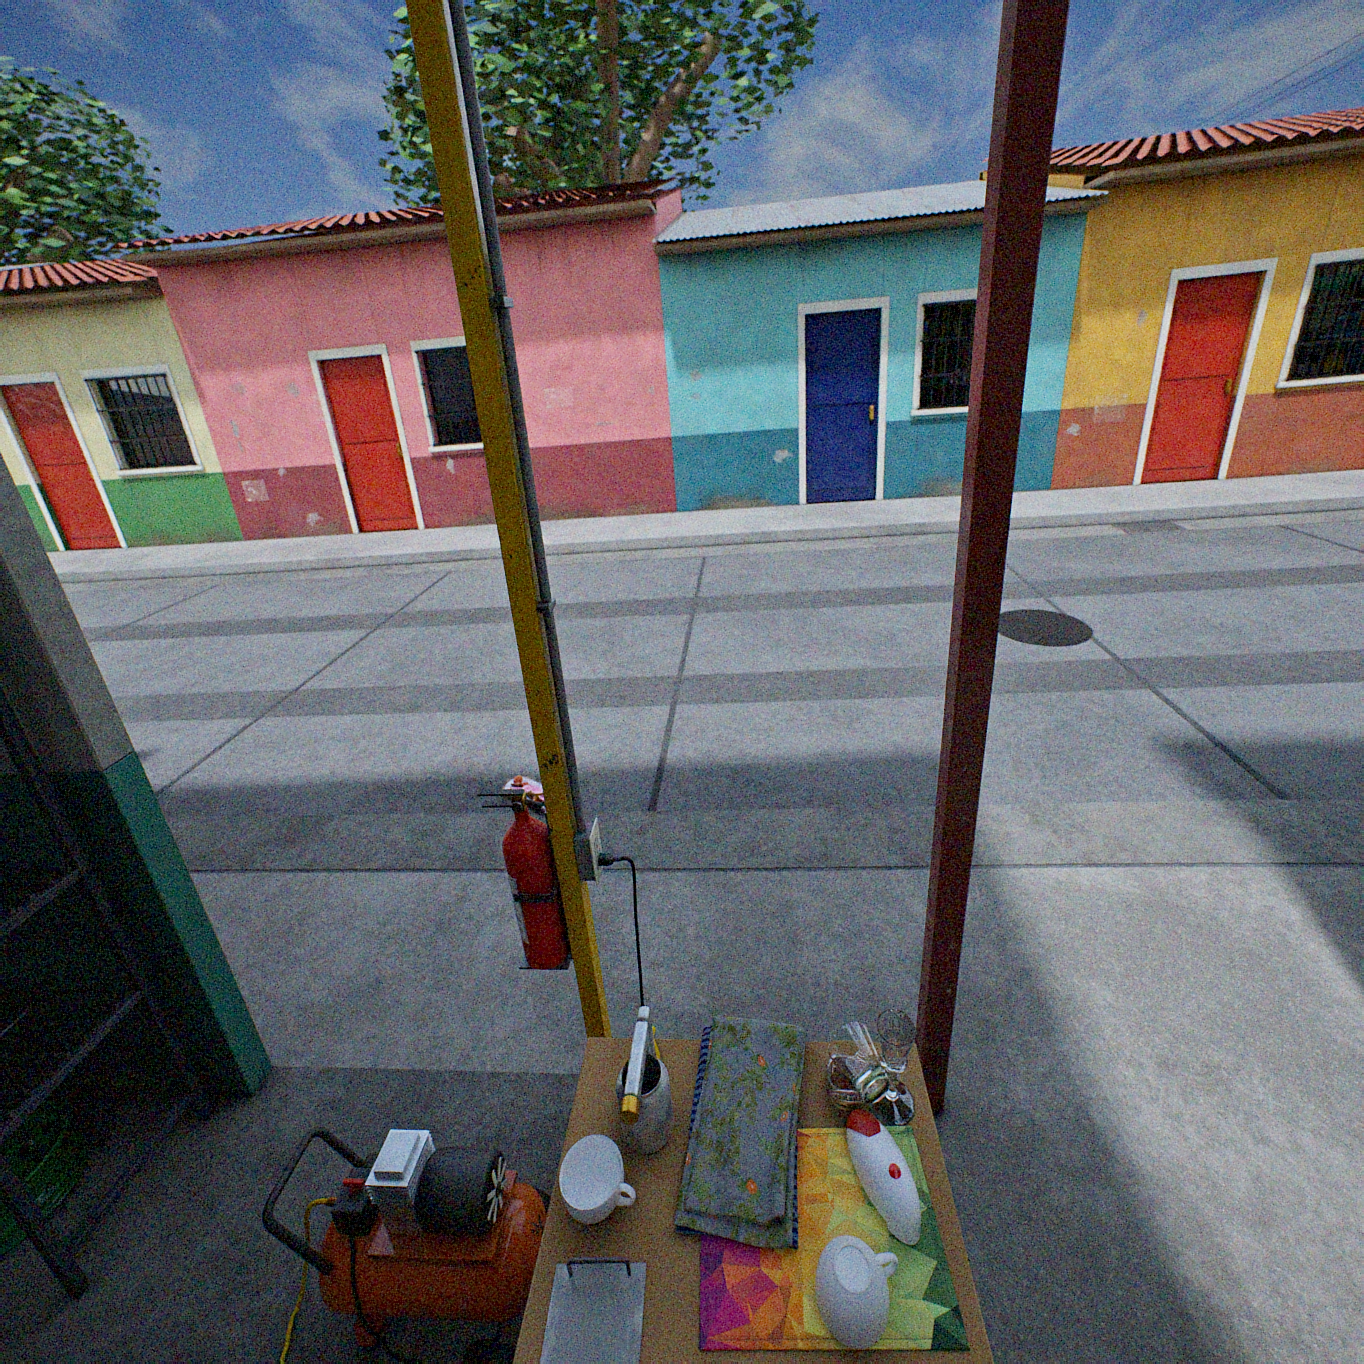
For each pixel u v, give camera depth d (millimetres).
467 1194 1412
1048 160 1070
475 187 982
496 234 999
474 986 2452
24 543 1526
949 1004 1762
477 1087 2103
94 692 1668
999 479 1258
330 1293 1468
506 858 1395
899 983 2324
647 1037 1090
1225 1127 1842
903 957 2420
